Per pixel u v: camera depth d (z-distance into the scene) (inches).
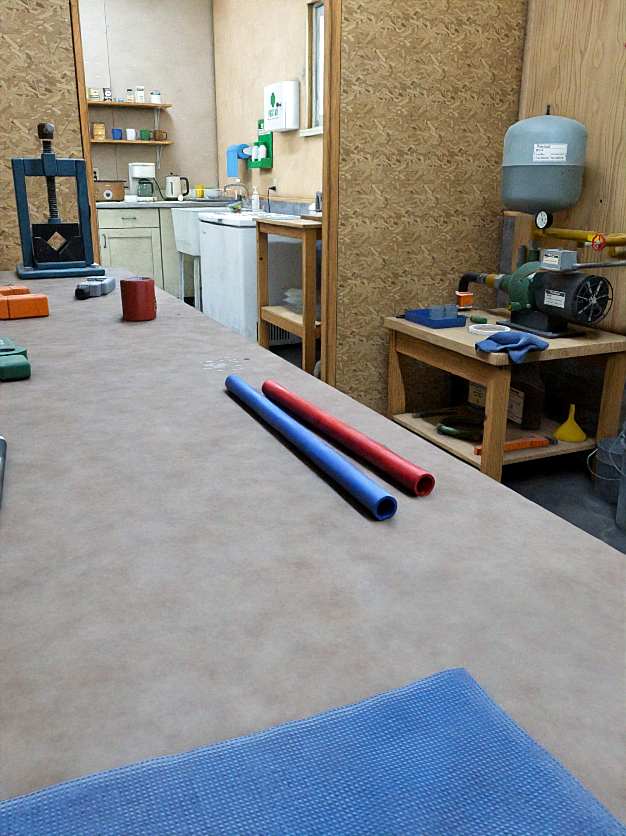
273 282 183.58
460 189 118.24
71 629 12.75
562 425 107.63
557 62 107.07
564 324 102.60
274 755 9.82
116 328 38.72
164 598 13.71
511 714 10.76
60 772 9.67
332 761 9.74
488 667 11.79
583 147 96.73
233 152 232.08
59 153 92.51
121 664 11.83
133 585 14.14
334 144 107.11
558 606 13.50
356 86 106.06
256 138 226.87
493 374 92.33
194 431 22.85
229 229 183.16
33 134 90.69
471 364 96.72
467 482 19.06
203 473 19.57
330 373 118.34
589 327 107.36
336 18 101.89
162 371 30.02
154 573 14.58
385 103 108.66
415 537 16.10
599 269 104.65
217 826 8.76
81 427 23.18
